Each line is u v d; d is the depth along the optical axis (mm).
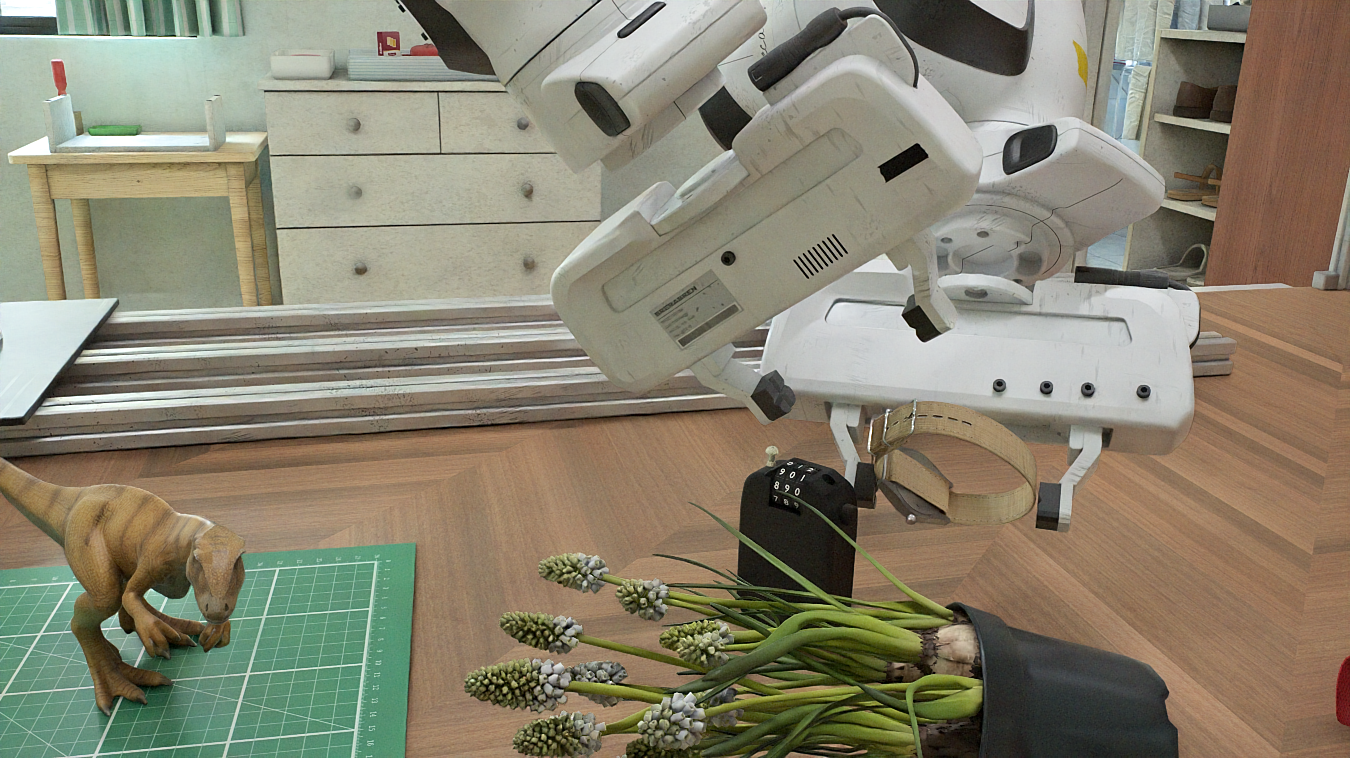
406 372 902
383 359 895
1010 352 547
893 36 436
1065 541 666
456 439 793
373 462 752
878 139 444
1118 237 5996
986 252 598
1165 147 2920
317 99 2985
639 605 423
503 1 444
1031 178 539
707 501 706
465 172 3134
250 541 642
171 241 3463
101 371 845
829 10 441
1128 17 6787
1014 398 535
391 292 3189
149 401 763
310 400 781
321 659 527
